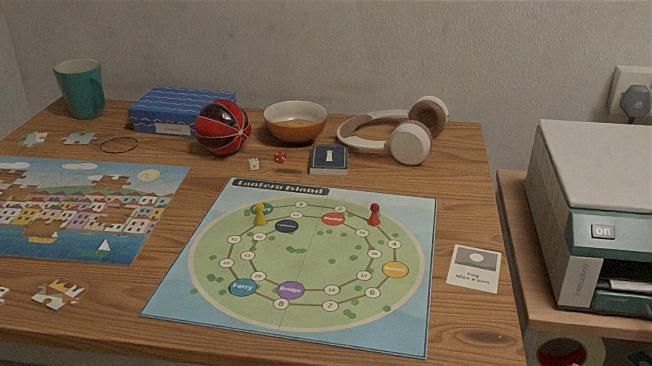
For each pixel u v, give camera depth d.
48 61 1.305
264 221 0.881
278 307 0.730
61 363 0.782
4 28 1.267
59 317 0.717
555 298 0.878
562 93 1.175
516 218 1.084
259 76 1.251
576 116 1.194
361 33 1.174
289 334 0.691
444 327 0.705
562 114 1.196
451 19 1.136
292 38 1.200
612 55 1.126
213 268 0.794
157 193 0.954
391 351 0.669
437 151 1.091
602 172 0.911
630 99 1.098
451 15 1.132
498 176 1.218
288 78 1.243
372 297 0.746
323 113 1.128
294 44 1.205
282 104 1.153
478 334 0.696
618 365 1.075
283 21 1.185
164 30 1.231
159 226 0.882
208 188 0.975
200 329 0.701
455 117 1.232
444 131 1.163
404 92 1.222
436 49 1.168
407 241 0.848
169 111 1.116
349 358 0.663
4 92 1.283
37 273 0.788
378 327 0.701
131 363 0.762
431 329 0.702
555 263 0.893
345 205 0.928
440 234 0.867
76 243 0.838
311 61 1.218
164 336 0.691
